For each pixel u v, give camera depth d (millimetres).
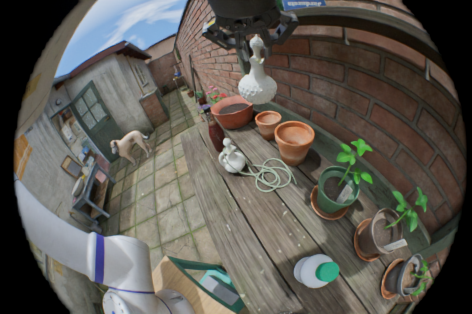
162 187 1678
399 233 146
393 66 125
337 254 253
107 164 2709
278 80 595
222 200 450
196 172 563
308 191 402
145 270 257
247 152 577
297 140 495
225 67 1033
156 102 2777
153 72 5007
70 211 887
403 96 141
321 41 274
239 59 650
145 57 3660
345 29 179
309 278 167
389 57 122
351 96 307
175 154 2101
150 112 2840
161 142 2508
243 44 162
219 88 1511
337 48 245
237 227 378
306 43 325
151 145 2553
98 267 138
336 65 289
